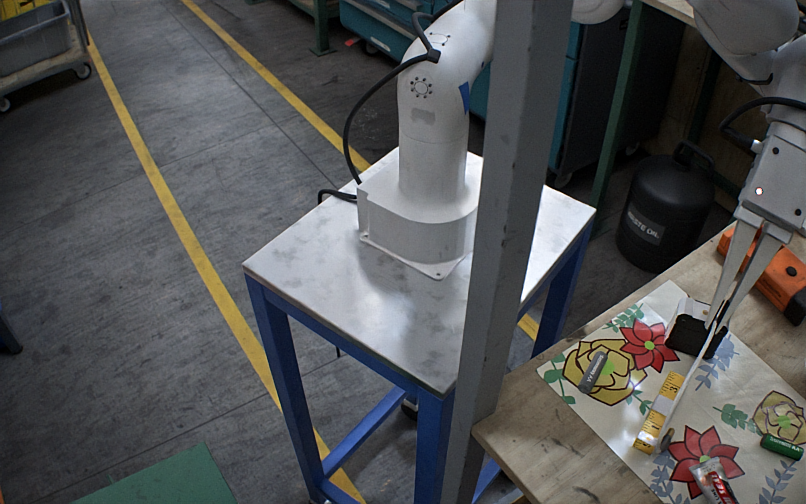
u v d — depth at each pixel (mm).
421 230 741
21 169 2398
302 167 2351
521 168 366
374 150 2429
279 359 903
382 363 702
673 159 1777
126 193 2254
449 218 737
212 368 1688
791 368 607
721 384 597
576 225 842
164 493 777
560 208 867
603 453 548
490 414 583
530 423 575
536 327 1799
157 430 1535
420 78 622
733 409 573
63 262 1984
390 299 746
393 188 776
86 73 2962
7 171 2392
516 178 369
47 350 1707
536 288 771
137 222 2132
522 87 325
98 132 2579
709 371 610
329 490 1226
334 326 719
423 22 2315
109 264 1978
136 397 1607
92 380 1639
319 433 1550
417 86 629
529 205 395
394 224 757
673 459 537
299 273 776
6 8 3261
